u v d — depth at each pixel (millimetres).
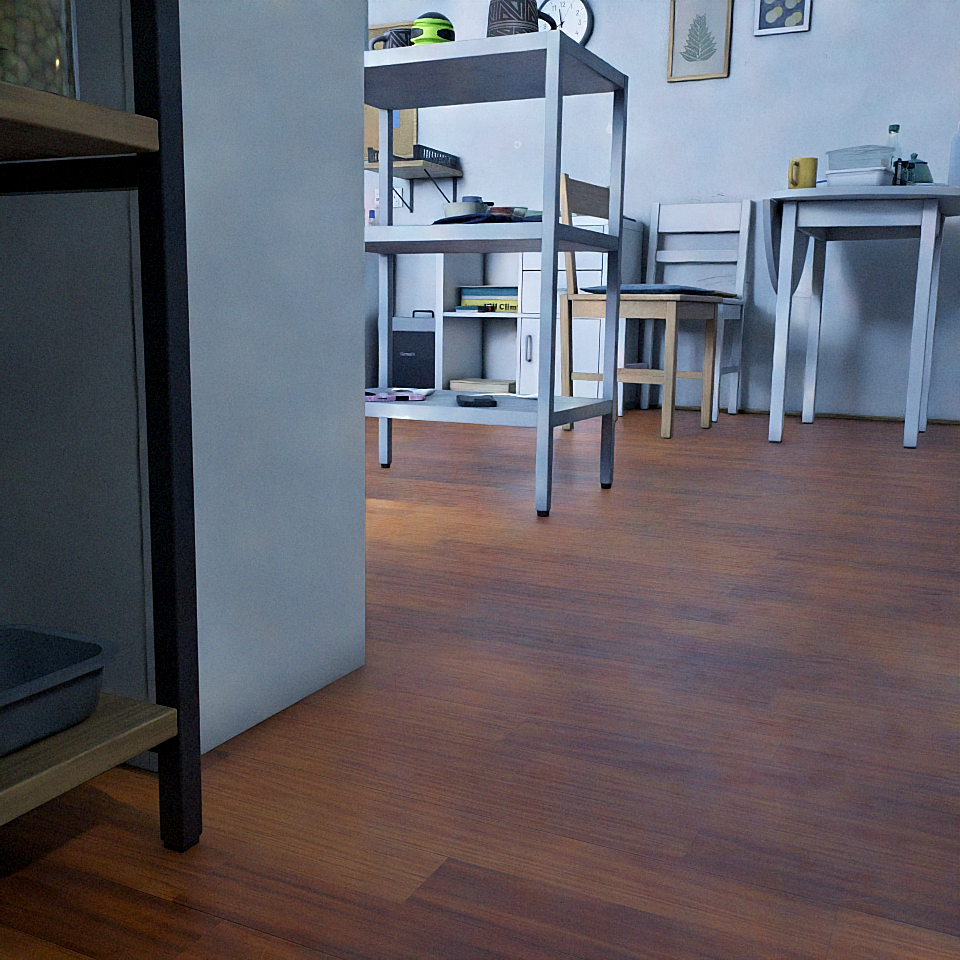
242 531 921
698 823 790
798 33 3897
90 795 821
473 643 1210
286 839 757
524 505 2088
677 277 4218
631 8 4154
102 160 683
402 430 3378
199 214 837
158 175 661
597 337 3984
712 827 785
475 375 4586
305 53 946
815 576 1551
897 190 2894
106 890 688
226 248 870
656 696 1051
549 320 1911
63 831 765
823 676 1119
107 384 829
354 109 1024
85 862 723
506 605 1370
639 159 4221
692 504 2129
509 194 4489
